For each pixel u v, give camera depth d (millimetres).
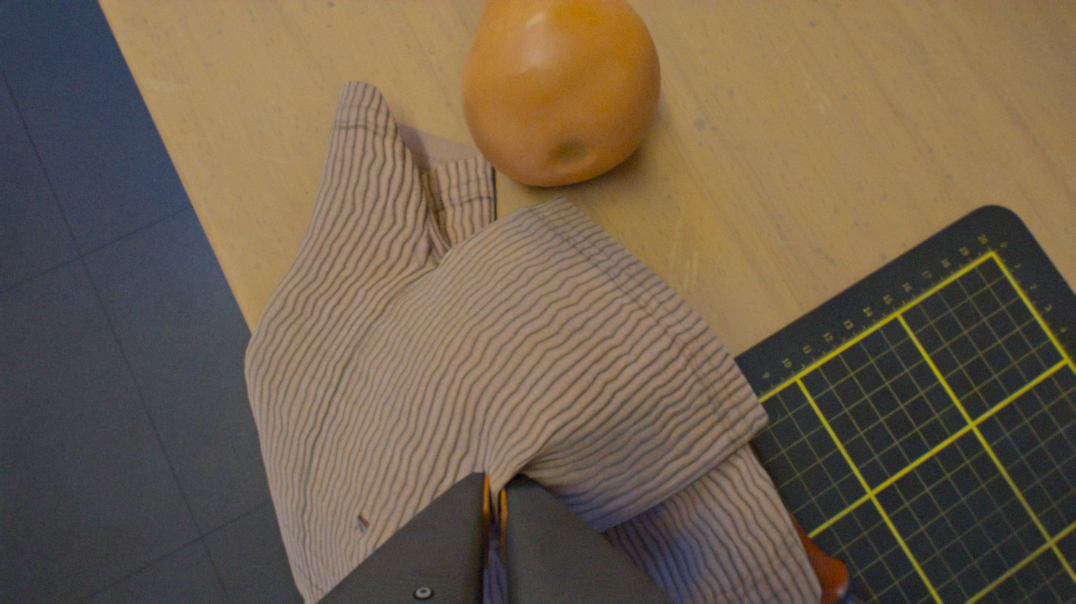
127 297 1082
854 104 233
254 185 214
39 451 1029
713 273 218
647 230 219
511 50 160
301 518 195
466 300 172
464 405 155
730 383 175
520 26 160
